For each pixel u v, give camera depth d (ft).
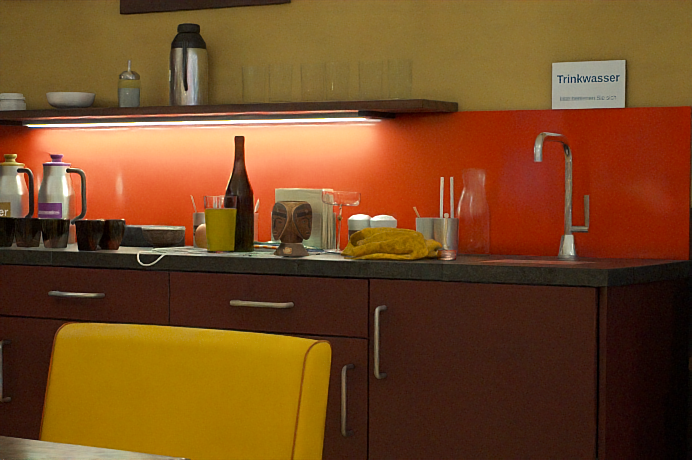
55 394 9.072
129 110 15.354
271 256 13.299
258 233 15.354
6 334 14.700
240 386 8.387
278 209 13.269
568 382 11.799
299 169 15.094
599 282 11.648
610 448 11.808
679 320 12.981
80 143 16.487
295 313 13.040
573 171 13.644
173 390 8.670
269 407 8.221
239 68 15.472
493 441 12.130
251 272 13.252
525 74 13.897
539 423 11.928
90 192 16.432
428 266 12.382
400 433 12.551
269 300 13.171
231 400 8.409
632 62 13.385
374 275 12.636
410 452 12.508
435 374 12.378
